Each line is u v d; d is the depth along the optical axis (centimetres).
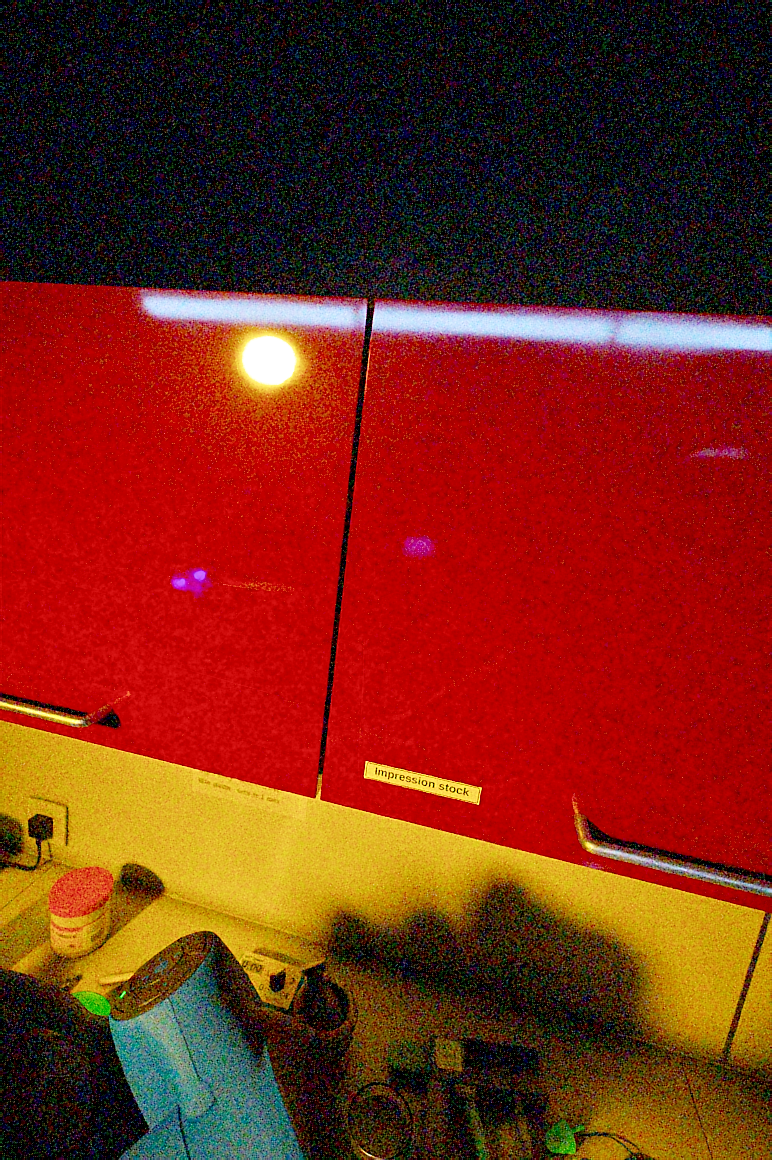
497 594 40.8
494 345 38.0
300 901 89.6
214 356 42.8
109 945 84.9
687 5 59.0
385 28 66.1
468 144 66.1
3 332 46.9
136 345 44.2
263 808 88.1
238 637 46.5
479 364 38.4
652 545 37.7
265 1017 33.1
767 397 34.7
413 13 65.1
